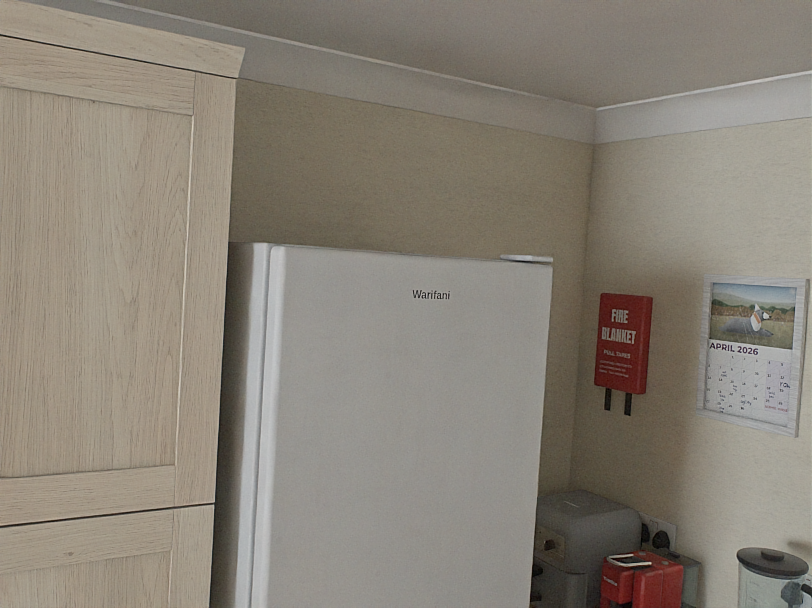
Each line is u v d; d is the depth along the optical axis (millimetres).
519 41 1807
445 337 1498
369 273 1400
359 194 2150
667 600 2071
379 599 1462
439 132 2273
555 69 2035
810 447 1964
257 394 1377
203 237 1340
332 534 1399
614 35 1718
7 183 1185
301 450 1355
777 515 2031
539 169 2480
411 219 2244
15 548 1220
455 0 1557
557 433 2603
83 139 1237
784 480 2018
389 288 1424
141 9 1730
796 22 1561
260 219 2006
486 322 1547
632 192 2455
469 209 2349
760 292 2069
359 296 1393
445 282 1488
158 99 1285
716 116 2186
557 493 2426
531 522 1648
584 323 2609
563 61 1954
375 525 1445
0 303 1192
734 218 2157
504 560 1616
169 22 1782
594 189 2588
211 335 1360
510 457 1605
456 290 1503
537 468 1646
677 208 2314
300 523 1364
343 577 1418
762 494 2067
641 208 2424
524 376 1609
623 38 1736
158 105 1285
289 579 1361
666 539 2291
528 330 1606
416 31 1780
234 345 1471
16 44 1171
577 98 2352
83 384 1263
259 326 1375
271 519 1336
